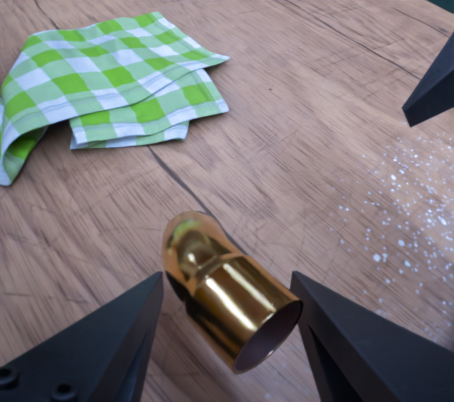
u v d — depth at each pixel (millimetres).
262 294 85
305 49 355
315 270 184
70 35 278
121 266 164
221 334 80
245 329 78
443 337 165
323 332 85
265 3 419
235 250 101
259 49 339
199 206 200
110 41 281
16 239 160
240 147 241
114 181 201
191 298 87
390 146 270
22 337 127
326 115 284
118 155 215
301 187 225
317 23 404
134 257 169
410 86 340
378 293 179
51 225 171
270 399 133
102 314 74
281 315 98
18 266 150
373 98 313
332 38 383
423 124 299
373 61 363
